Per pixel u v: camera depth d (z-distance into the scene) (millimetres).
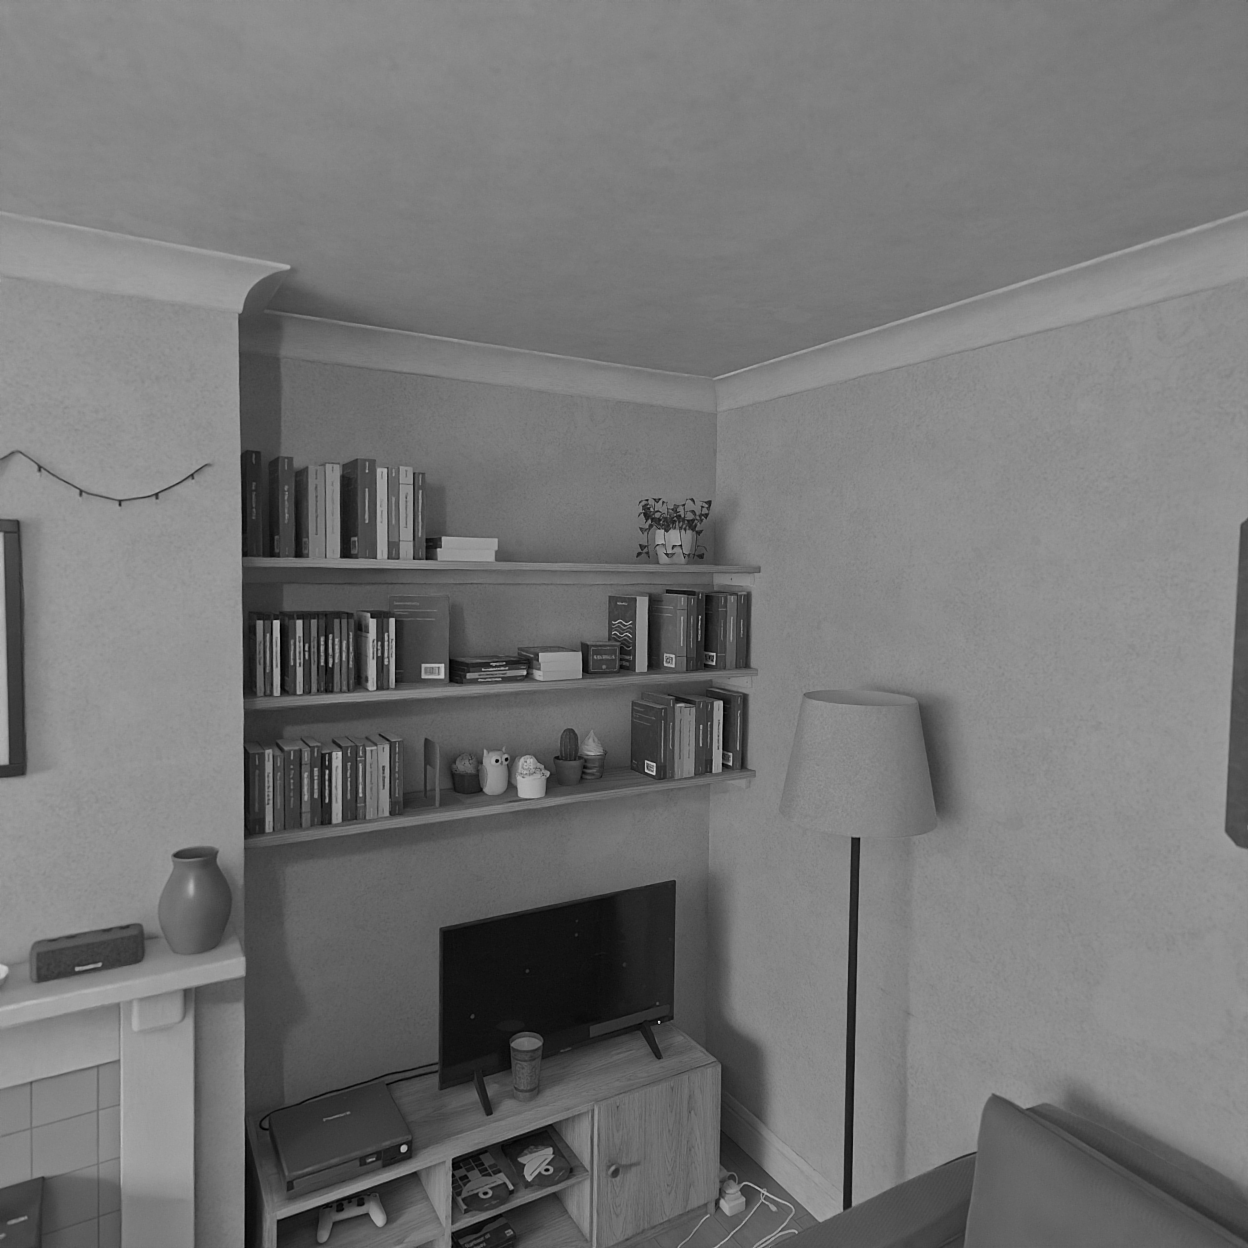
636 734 2662
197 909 1682
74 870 1711
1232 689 1564
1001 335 1941
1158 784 1676
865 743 1902
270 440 2173
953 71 1059
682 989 2912
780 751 2613
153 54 1050
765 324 2133
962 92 1105
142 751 1758
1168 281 1636
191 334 1762
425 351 2327
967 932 2054
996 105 1135
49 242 1606
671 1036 2600
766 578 2656
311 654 2054
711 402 2827
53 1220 1717
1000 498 1958
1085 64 1045
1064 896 1844
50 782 1683
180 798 1798
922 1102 2179
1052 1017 1874
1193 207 1445
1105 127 1190
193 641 1793
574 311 2045
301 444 2210
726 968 2864
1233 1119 1581
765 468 2652
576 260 1709
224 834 1843
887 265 1719
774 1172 2651
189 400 1766
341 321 2159
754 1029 2744
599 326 2168
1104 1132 1662
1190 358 1617
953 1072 2097
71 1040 1691
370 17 970
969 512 2028
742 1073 2801
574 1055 2492
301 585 2228
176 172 1360
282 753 2030
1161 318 1660
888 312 2026
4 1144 1670
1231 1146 1585
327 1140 2025
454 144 1252
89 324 1675
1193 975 1631
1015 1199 1557
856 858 2049
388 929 2393
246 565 1938
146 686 1755
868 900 2320
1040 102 1128
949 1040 2105
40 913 1688
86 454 1683
